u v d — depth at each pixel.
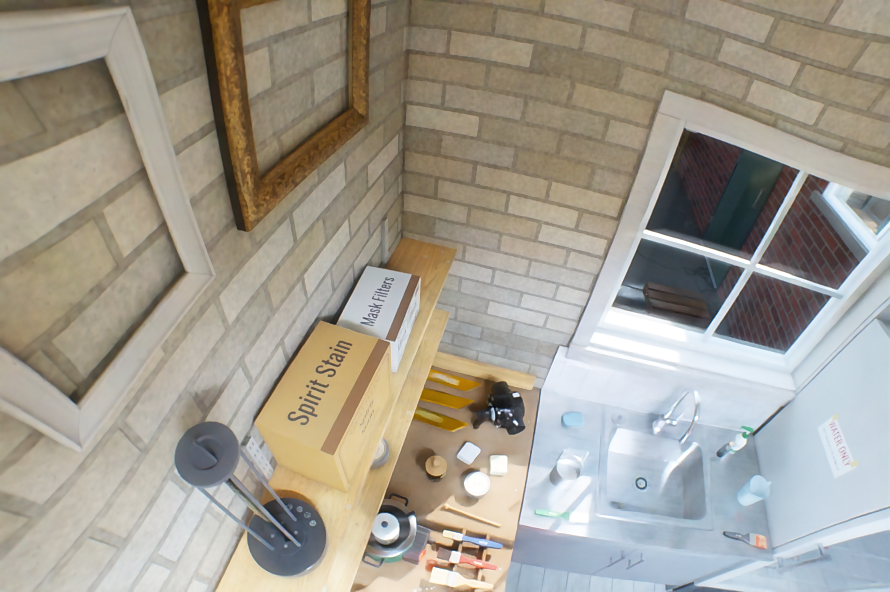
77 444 0.325
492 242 1.411
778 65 0.819
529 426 1.724
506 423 1.596
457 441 1.646
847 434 1.158
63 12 0.243
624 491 1.691
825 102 0.835
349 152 0.901
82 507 0.362
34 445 0.306
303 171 0.673
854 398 1.168
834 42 0.753
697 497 1.558
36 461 0.309
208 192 0.497
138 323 0.418
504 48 0.994
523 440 1.675
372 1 0.770
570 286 1.453
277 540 0.684
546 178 1.214
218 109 0.452
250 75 0.505
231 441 0.449
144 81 0.322
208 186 0.494
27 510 0.309
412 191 1.352
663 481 1.729
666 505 1.643
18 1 0.235
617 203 1.207
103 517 0.390
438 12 0.963
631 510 1.626
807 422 1.373
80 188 0.307
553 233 1.332
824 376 1.343
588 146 1.117
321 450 0.691
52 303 0.303
